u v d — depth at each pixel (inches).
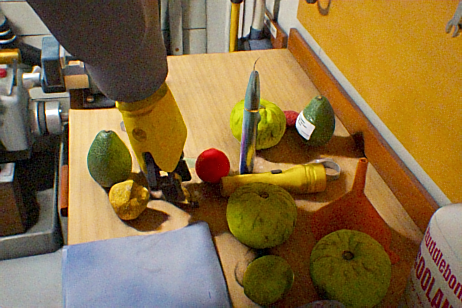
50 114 73.73
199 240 27.89
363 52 34.95
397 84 31.30
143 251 27.57
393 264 28.22
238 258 27.86
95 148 29.89
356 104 37.46
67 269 26.41
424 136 29.18
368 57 34.36
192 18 87.22
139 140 27.02
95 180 30.82
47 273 70.95
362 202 28.20
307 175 31.31
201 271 26.35
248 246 28.58
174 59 45.71
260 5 51.07
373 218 28.50
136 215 29.02
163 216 30.07
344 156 35.73
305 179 31.27
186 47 89.21
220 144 36.02
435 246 21.50
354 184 28.00
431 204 29.22
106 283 25.86
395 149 33.29
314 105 34.34
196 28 88.55
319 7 41.17
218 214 30.45
